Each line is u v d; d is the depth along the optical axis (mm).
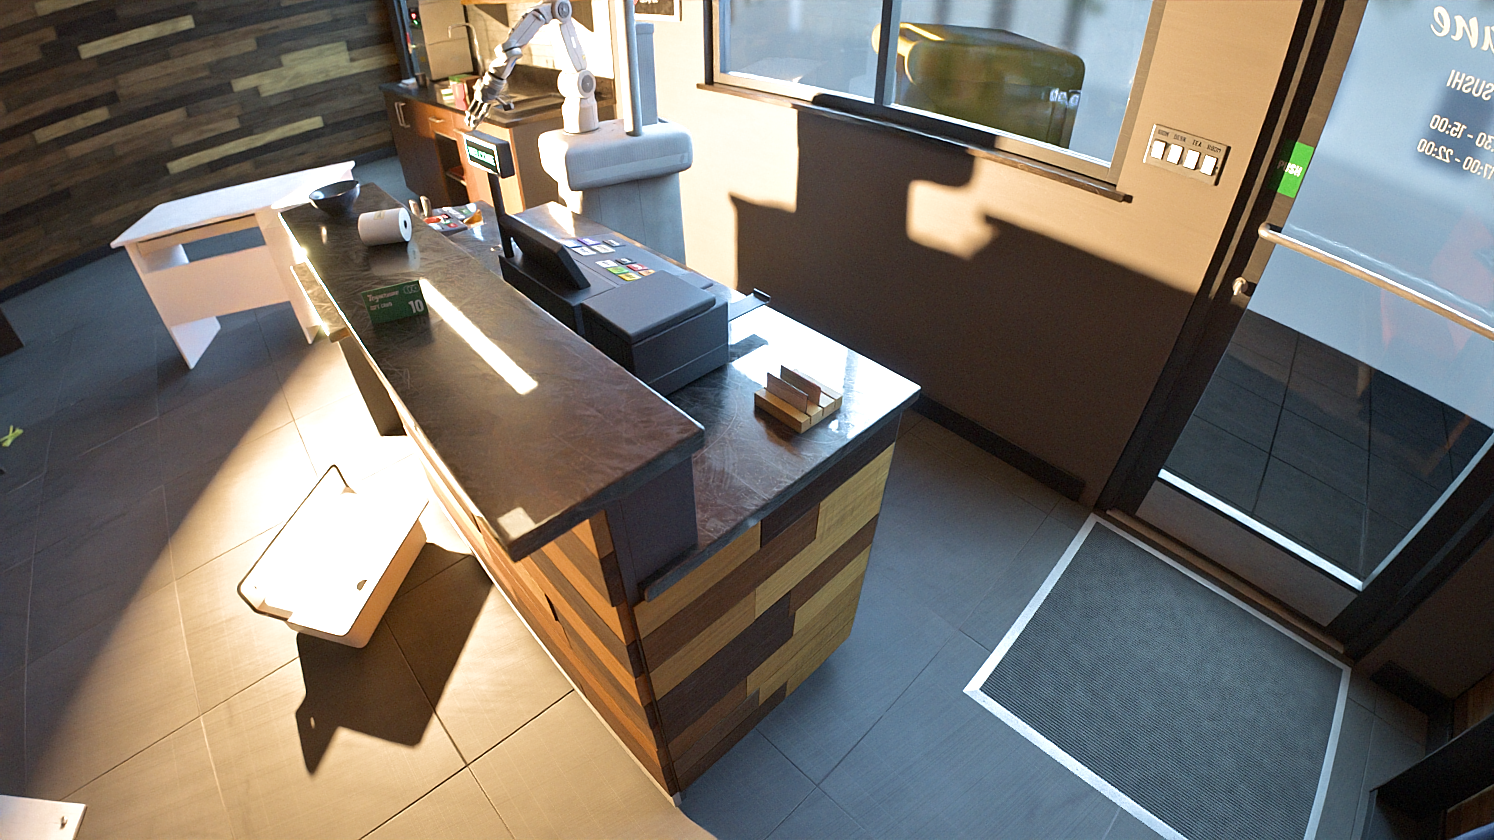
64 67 3116
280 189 2436
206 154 4210
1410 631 1284
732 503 839
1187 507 1777
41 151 3238
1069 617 1668
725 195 2668
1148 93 1324
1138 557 1828
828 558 1147
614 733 1363
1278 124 1152
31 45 2874
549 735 1409
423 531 1823
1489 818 848
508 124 2591
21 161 3152
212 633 1537
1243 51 1120
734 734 1274
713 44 2355
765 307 1253
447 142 3481
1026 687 1505
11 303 3373
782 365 990
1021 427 2081
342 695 1441
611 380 722
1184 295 1483
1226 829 1158
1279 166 1213
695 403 1008
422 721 1410
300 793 1224
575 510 573
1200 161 1300
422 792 1269
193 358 2643
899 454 2221
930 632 1653
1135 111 1403
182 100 3879
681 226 2108
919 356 2286
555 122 2759
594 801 1289
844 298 2435
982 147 1743
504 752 1367
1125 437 1794
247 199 2364
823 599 1247
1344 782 1194
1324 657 1484
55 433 2215
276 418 2335
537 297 1220
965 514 1995
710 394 1027
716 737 1202
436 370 737
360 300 884
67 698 1290
